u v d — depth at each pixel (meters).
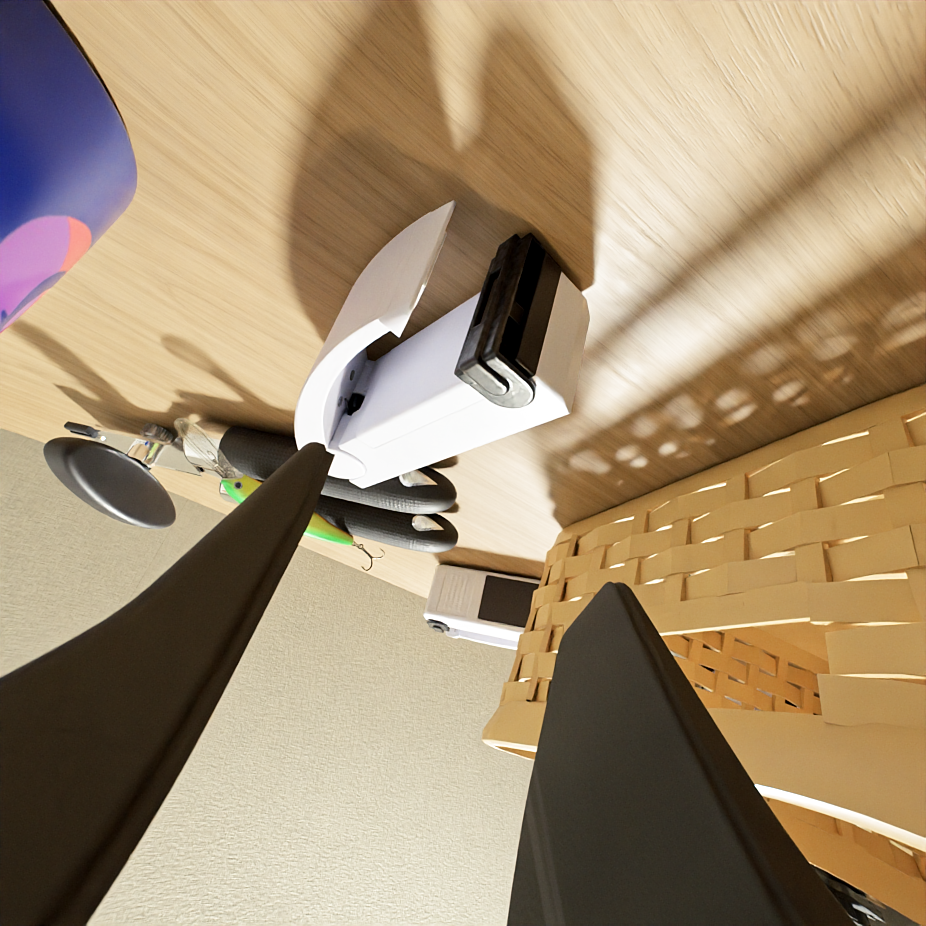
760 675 0.314
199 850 0.752
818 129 0.101
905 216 0.111
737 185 0.111
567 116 0.107
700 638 0.296
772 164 0.106
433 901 0.904
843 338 0.136
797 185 0.109
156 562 0.803
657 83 0.099
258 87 0.117
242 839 0.778
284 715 0.845
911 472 0.126
